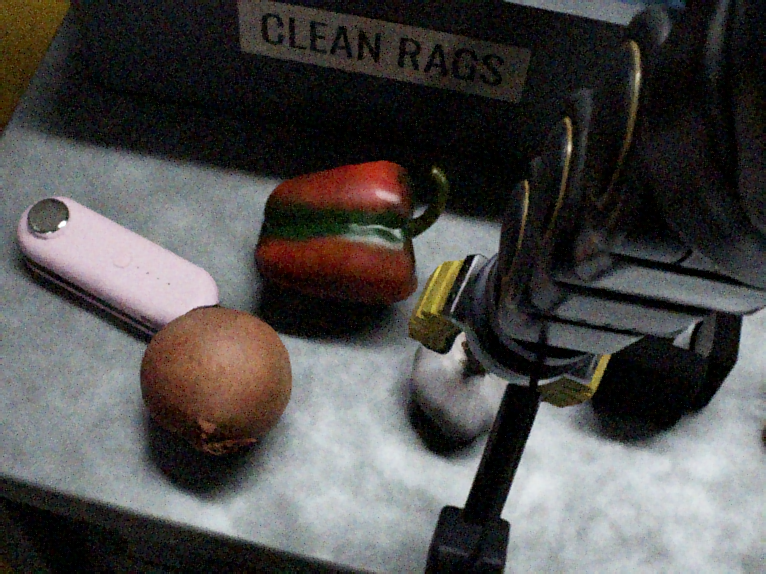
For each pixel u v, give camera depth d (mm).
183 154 695
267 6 621
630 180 195
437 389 581
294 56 651
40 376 616
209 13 636
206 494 587
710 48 154
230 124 708
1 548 810
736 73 144
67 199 645
